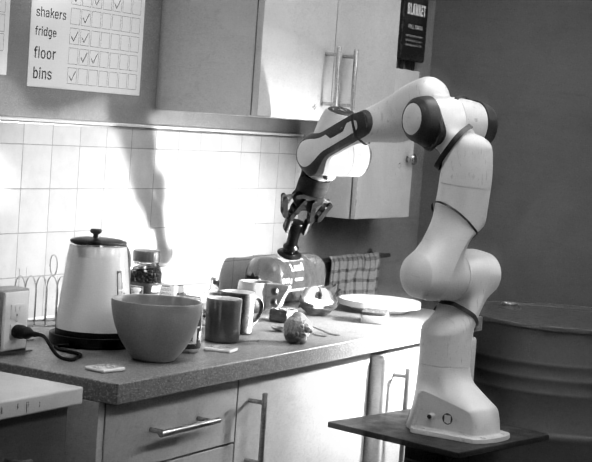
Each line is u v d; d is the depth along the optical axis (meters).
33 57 3.348
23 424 2.555
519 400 4.122
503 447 3.102
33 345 3.059
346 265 4.546
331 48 3.888
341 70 3.945
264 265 4.020
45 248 3.435
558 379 4.080
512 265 4.963
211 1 3.667
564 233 4.868
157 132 3.765
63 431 2.650
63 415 2.646
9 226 3.322
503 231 4.976
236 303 3.264
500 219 4.980
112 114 3.615
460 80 5.041
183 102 3.717
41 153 3.391
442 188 3.142
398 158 4.617
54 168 3.435
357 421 3.229
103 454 2.742
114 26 3.587
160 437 2.894
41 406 2.547
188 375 2.884
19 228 3.351
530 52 4.911
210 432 3.045
